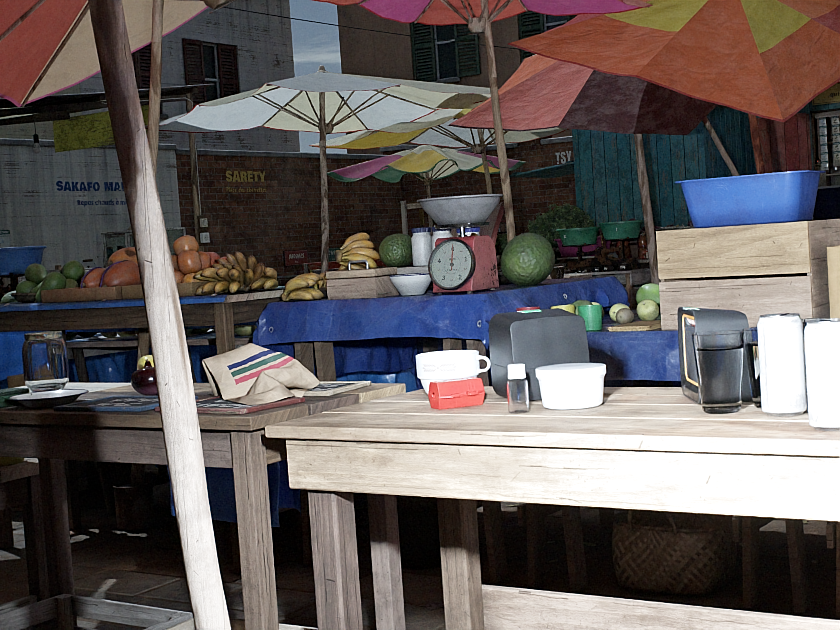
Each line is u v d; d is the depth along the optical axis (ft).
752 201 11.456
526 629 8.554
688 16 26.124
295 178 56.380
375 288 13.621
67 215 45.944
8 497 10.840
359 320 13.487
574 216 33.509
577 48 26.716
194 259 14.702
